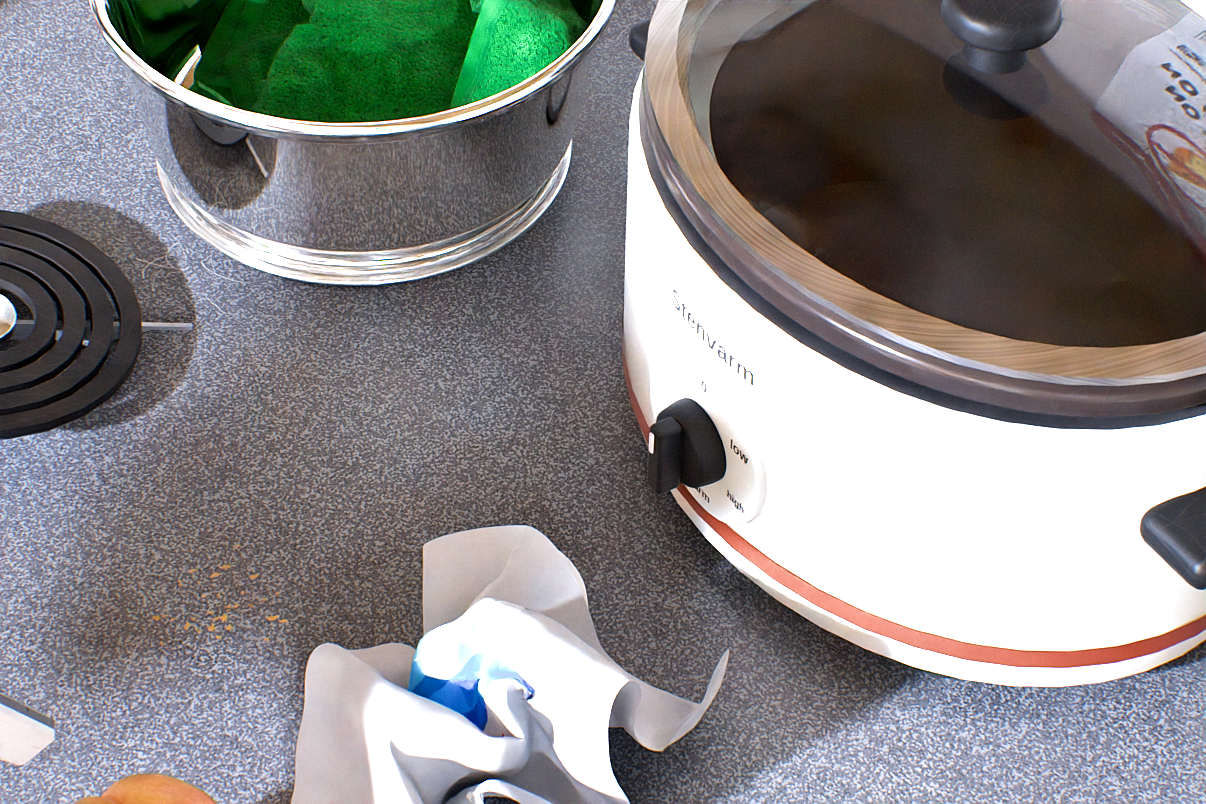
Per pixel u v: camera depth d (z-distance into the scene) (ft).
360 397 4.095
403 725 3.430
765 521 3.693
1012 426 3.383
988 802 3.626
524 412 4.081
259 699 3.718
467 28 4.354
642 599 3.846
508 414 4.077
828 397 3.471
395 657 3.697
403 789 3.413
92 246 4.221
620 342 4.181
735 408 3.617
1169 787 3.648
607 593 3.852
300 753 3.617
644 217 3.698
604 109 4.541
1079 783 3.649
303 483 3.979
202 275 4.262
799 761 3.665
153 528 3.917
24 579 3.850
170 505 3.946
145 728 3.682
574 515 3.948
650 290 3.739
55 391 3.998
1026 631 3.605
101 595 3.833
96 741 3.666
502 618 3.503
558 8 4.352
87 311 4.205
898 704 3.732
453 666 3.542
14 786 3.615
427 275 4.256
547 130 4.187
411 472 3.997
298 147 4.012
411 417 4.070
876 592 3.636
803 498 3.611
